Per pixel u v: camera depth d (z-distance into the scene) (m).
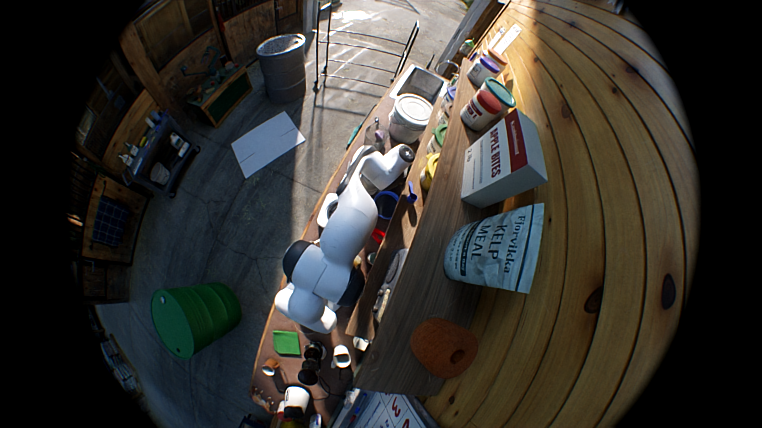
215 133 1.777
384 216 1.134
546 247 0.281
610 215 0.147
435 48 3.592
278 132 2.014
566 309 0.176
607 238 0.144
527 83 0.479
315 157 2.061
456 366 0.238
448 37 4.207
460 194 0.463
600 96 0.158
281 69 1.584
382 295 0.613
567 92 0.274
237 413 0.840
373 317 0.653
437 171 0.464
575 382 0.075
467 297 0.397
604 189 0.168
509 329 0.272
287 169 1.943
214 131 1.778
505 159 0.318
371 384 0.292
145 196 1.100
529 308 0.255
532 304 0.254
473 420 0.173
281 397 0.653
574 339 0.129
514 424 0.101
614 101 0.118
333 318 0.597
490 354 0.274
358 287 0.400
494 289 0.376
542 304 0.231
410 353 0.333
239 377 1.125
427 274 0.389
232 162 1.777
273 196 1.833
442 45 3.792
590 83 0.180
